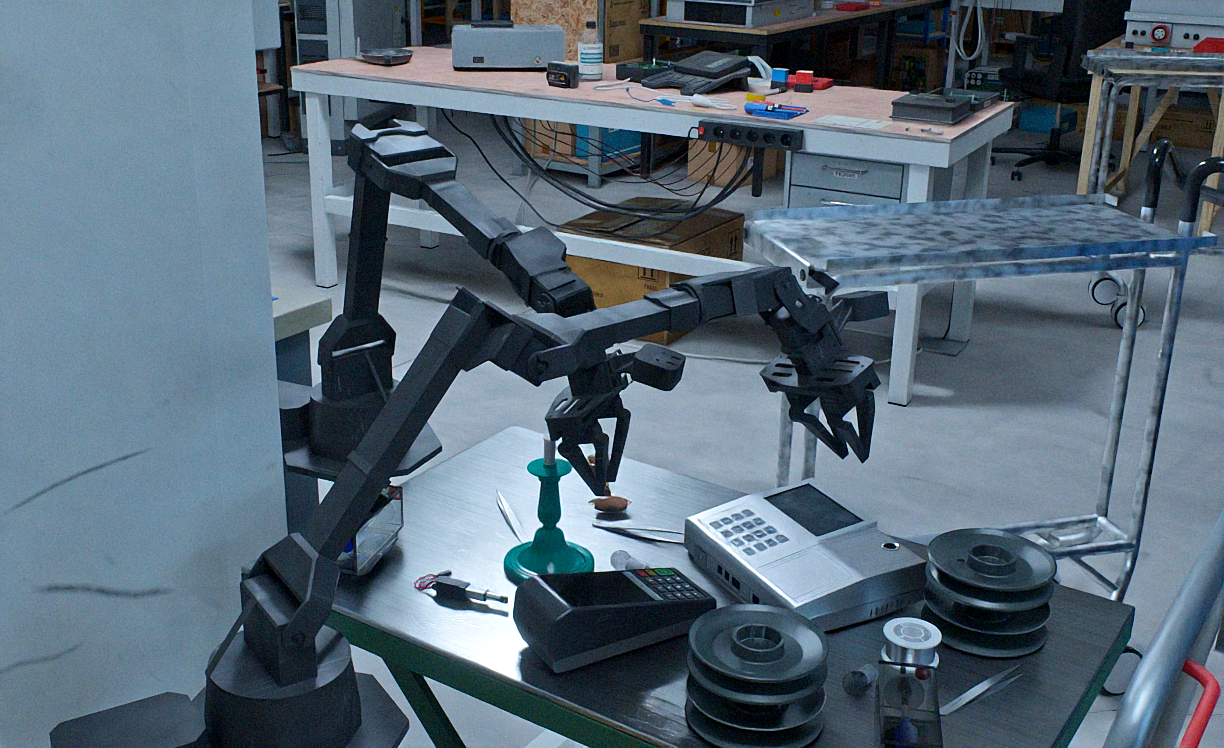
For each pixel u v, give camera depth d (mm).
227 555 1681
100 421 1481
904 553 1435
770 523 1505
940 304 5111
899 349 4089
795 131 4004
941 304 5112
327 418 1735
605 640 1318
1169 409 4147
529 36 4862
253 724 1132
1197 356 4603
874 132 3925
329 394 1748
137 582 1570
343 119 7430
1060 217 2604
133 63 1423
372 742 1192
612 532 1593
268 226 6056
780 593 1380
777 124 4072
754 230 2472
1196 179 2474
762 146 4069
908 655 1321
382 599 1441
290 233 5949
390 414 1177
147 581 1582
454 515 1628
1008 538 1424
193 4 1472
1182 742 1024
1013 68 7067
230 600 1702
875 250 2362
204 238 1550
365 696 1257
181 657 1652
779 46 8011
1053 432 3966
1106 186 6500
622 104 4312
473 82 4671
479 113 8833
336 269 5213
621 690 1289
